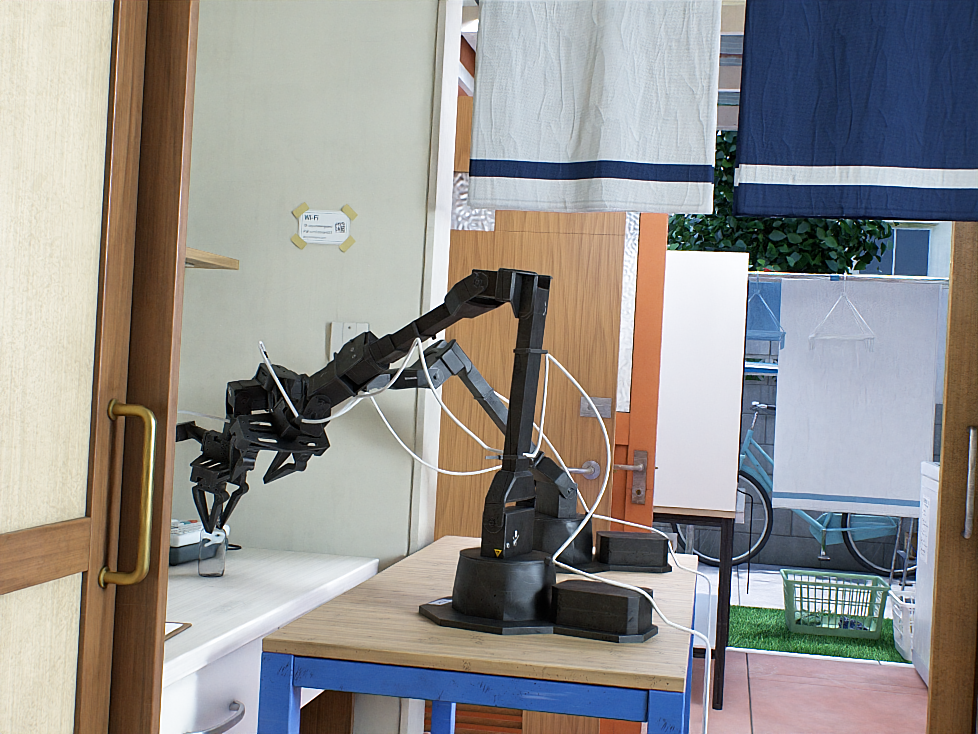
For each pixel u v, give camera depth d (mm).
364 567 2056
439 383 1929
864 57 1982
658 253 3837
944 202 1971
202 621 1554
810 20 2010
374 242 2195
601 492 1581
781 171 2014
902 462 5939
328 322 2209
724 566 4485
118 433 1186
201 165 2260
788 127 2013
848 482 5987
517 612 1531
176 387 1206
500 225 3166
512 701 1350
